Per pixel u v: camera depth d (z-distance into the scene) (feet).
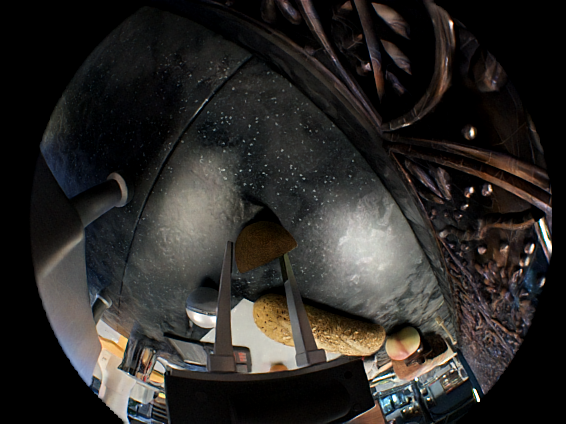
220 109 0.407
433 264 0.718
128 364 0.586
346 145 0.488
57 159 0.291
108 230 0.501
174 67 0.318
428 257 0.729
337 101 0.324
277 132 0.455
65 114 0.221
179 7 0.166
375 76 0.175
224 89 0.383
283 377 0.273
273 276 0.666
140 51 0.248
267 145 0.468
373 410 5.554
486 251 0.215
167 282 0.638
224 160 0.471
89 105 0.268
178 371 0.203
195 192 0.499
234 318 0.766
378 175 0.543
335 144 0.484
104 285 0.626
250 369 1.040
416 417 8.301
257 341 0.883
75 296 0.179
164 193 0.484
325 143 0.481
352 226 0.608
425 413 6.468
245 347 0.896
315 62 0.252
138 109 0.351
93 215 0.285
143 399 2.029
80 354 0.175
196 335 0.832
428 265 0.780
